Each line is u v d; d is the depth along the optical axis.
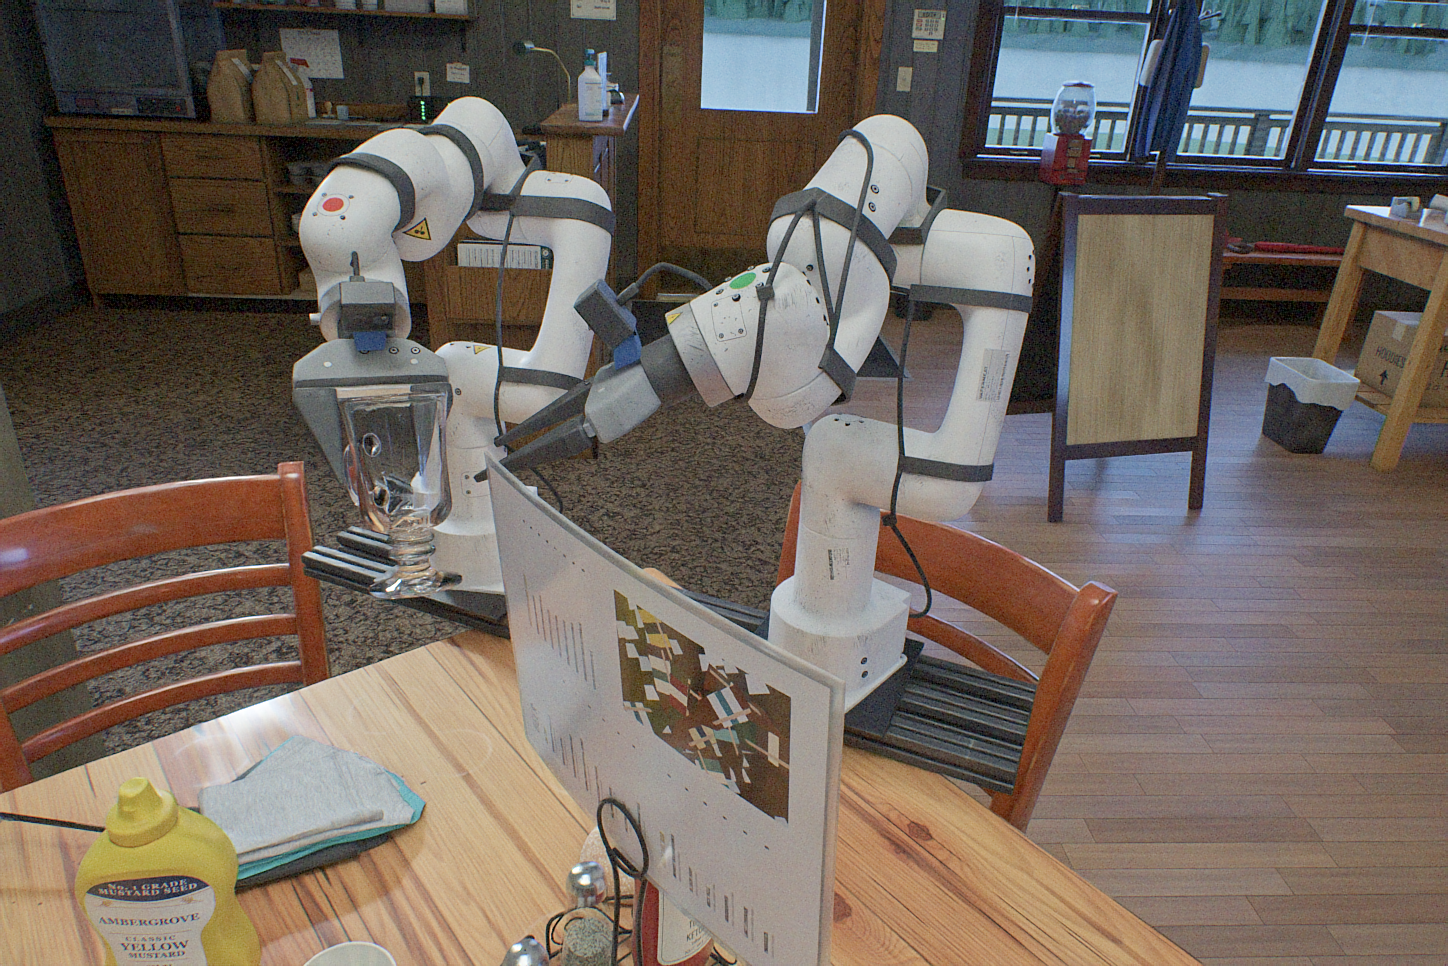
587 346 1.060
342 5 4.541
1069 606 1.109
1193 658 2.475
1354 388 3.629
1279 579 2.867
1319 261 5.073
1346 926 1.733
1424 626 2.665
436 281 3.131
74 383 3.860
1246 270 5.529
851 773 0.943
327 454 0.773
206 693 1.296
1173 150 4.716
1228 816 1.969
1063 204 2.943
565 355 1.030
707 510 3.103
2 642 1.142
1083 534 3.073
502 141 1.006
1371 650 2.545
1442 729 2.258
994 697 1.028
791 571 1.317
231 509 1.275
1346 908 1.770
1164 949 0.775
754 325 0.679
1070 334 3.016
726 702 0.456
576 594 0.534
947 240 0.837
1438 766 2.138
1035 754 1.128
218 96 4.437
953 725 0.996
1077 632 1.092
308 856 0.809
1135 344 3.091
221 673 1.302
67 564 1.190
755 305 0.678
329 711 0.991
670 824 0.539
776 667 0.421
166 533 1.251
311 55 4.813
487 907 0.782
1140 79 4.820
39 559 1.169
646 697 0.510
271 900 0.779
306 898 0.782
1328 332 3.934
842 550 0.940
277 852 0.790
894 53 4.948
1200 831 1.928
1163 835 1.914
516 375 1.025
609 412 0.673
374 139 0.889
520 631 0.632
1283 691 2.364
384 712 0.993
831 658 0.968
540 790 0.903
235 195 4.541
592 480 3.266
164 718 2.090
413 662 1.071
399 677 1.046
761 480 3.327
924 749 0.943
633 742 0.539
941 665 1.061
